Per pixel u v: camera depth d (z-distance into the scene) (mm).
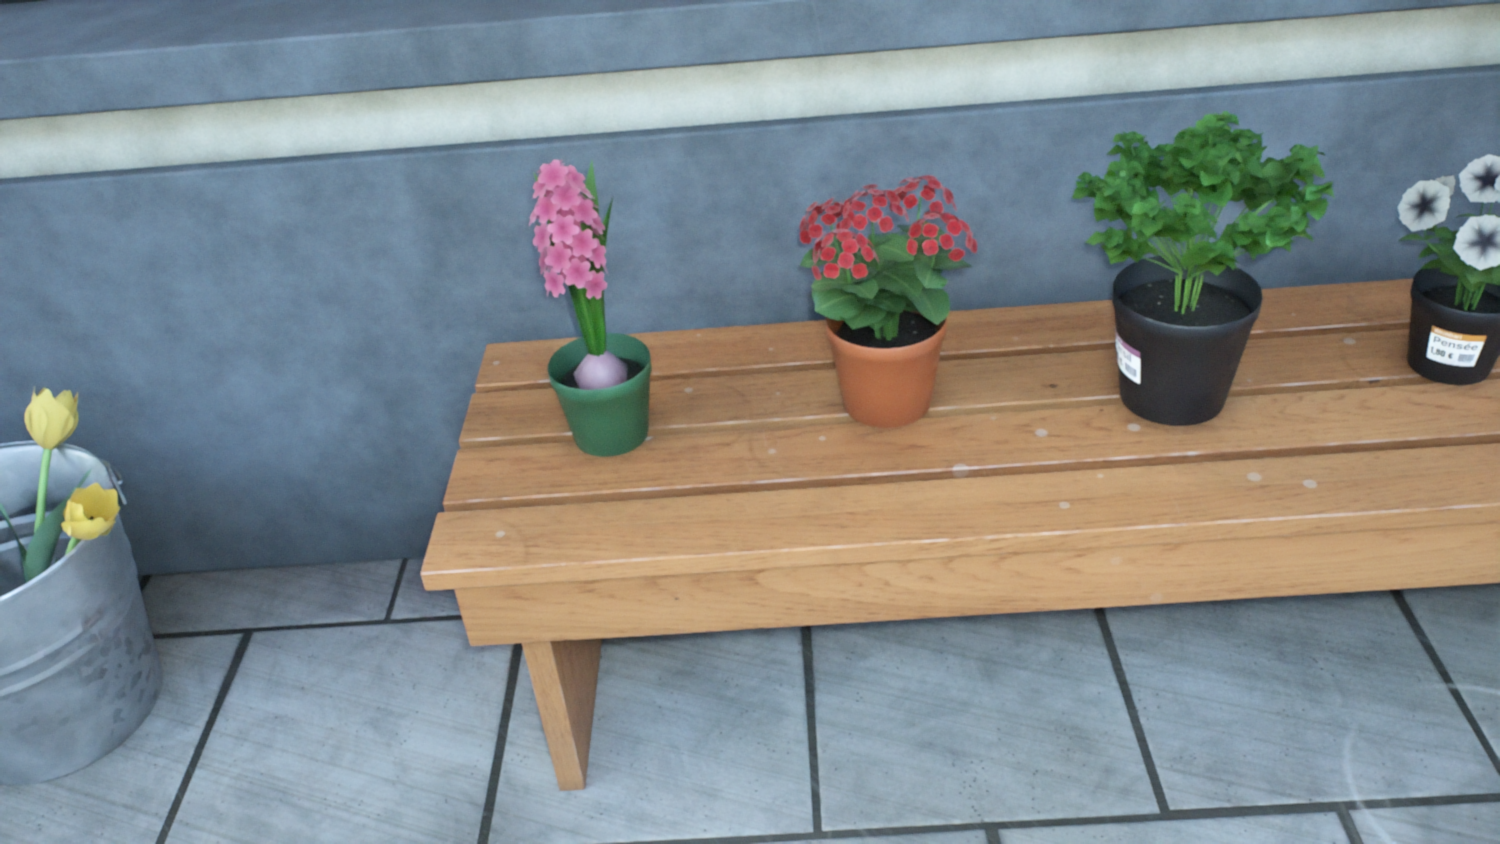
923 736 1236
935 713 1258
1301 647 1290
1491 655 1264
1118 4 1108
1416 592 1339
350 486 1437
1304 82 1181
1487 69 1173
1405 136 1204
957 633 1341
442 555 1045
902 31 1120
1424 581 1051
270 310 1302
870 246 1057
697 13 1109
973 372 1197
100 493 1176
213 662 1391
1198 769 1183
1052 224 1254
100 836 1216
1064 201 1240
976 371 1197
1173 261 1060
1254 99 1181
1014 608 1064
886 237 1059
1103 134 1200
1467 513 1003
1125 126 1195
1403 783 1153
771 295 1298
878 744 1233
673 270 1280
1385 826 1120
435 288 1289
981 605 1062
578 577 1034
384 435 1396
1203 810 1149
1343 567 1041
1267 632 1310
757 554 1021
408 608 1435
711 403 1189
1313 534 1020
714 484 1093
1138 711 1243
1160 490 1042
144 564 1503
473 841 1179
